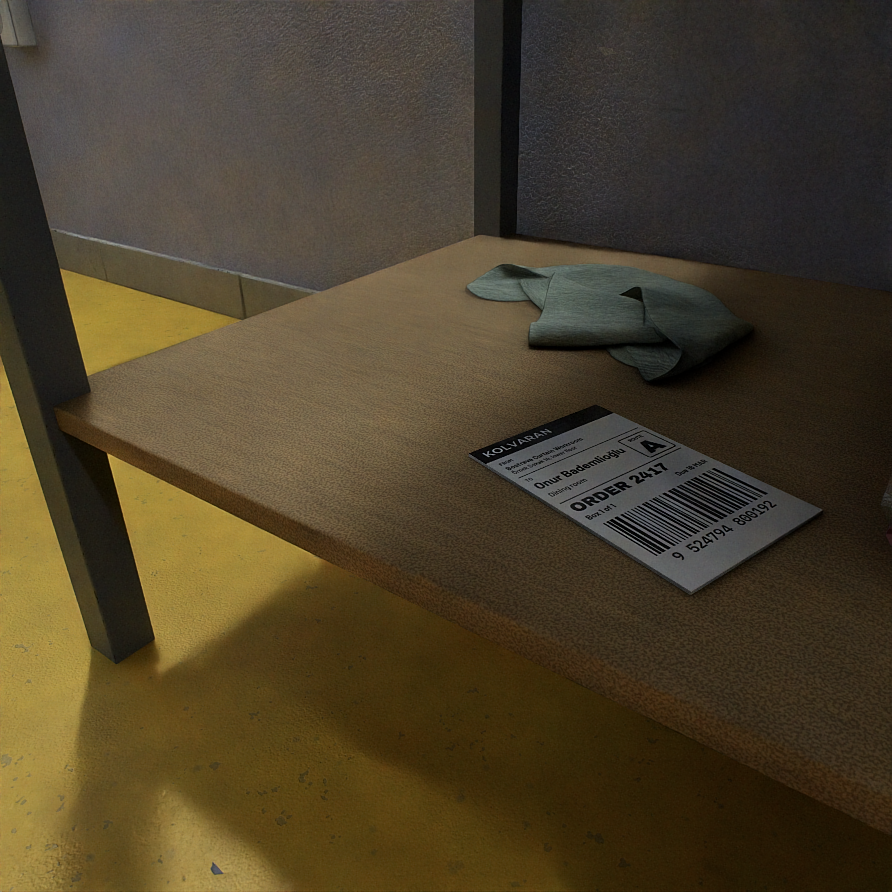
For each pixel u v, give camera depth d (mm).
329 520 377
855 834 462
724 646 297
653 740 526
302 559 710
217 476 415
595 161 824
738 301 656
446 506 386
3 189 437
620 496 387
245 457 433
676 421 463
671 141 769
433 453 433
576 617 313
